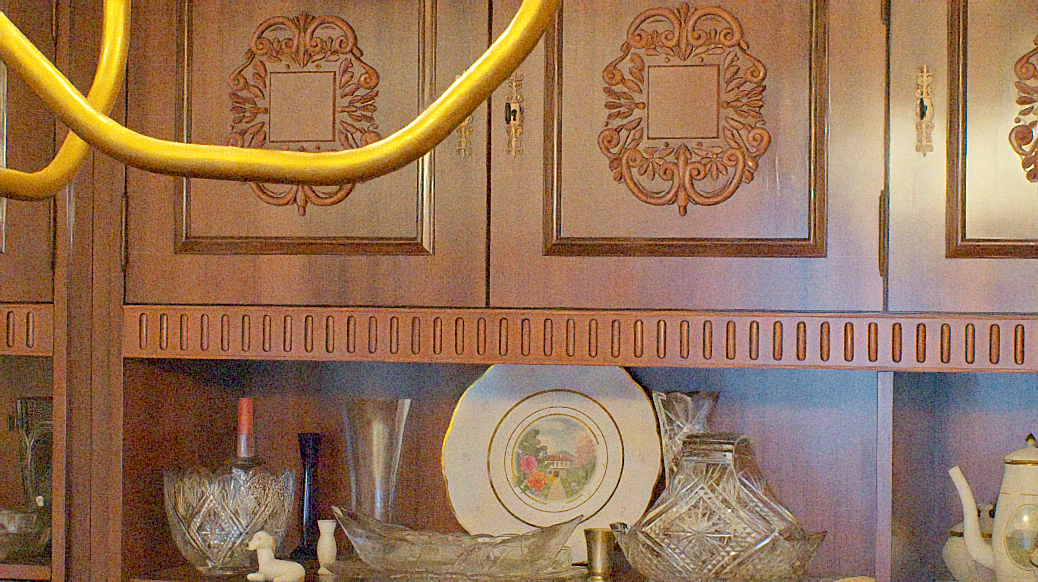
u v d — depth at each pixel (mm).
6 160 3082
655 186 2849
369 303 2949
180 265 3017
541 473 3229
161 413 3142
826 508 3154
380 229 2945
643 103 2849
